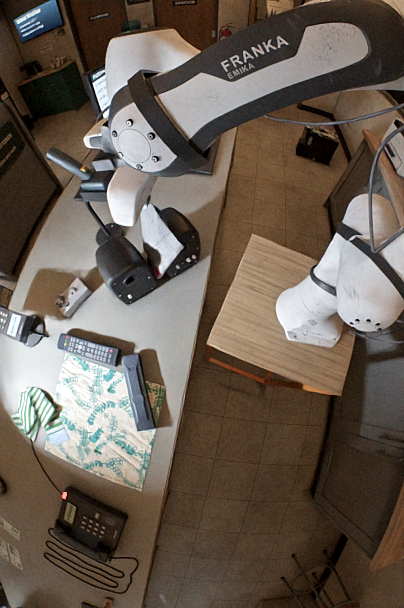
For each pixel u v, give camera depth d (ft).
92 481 1.539
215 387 4.649
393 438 2.111
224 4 4.136
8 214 4.520
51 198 6.532
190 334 2.007
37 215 5.670
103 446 1.663
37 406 1.730
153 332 2.013
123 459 1.629
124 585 1.058
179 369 1.907
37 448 1.607
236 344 1.943
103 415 1.759
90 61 7.055
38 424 1.671
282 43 0.226
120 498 1.496
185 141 0.473
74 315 2.063
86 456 1.620
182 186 2.582
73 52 6.167
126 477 1.572
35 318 2.023
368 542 1.430
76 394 1.811
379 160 3.089
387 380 2.683
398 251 0.698
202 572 2.975
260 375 4.718
